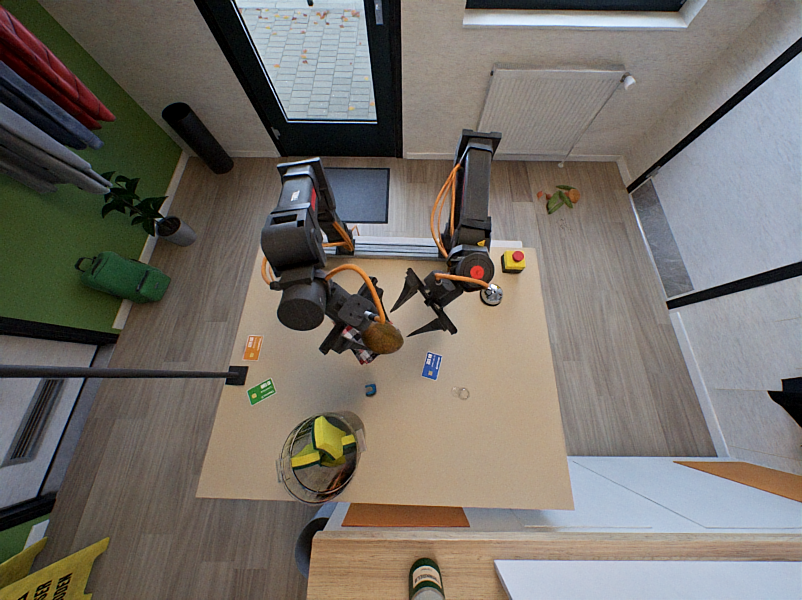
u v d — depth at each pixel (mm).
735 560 639
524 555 640
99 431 1537
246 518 1401
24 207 1296
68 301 1469
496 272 943
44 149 1023
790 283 1241
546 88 1631
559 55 1540
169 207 2077
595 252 1967
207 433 1537
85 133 1154
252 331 864
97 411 1573
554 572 597
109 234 1668
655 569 609
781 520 794
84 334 1540
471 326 875
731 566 620
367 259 957
